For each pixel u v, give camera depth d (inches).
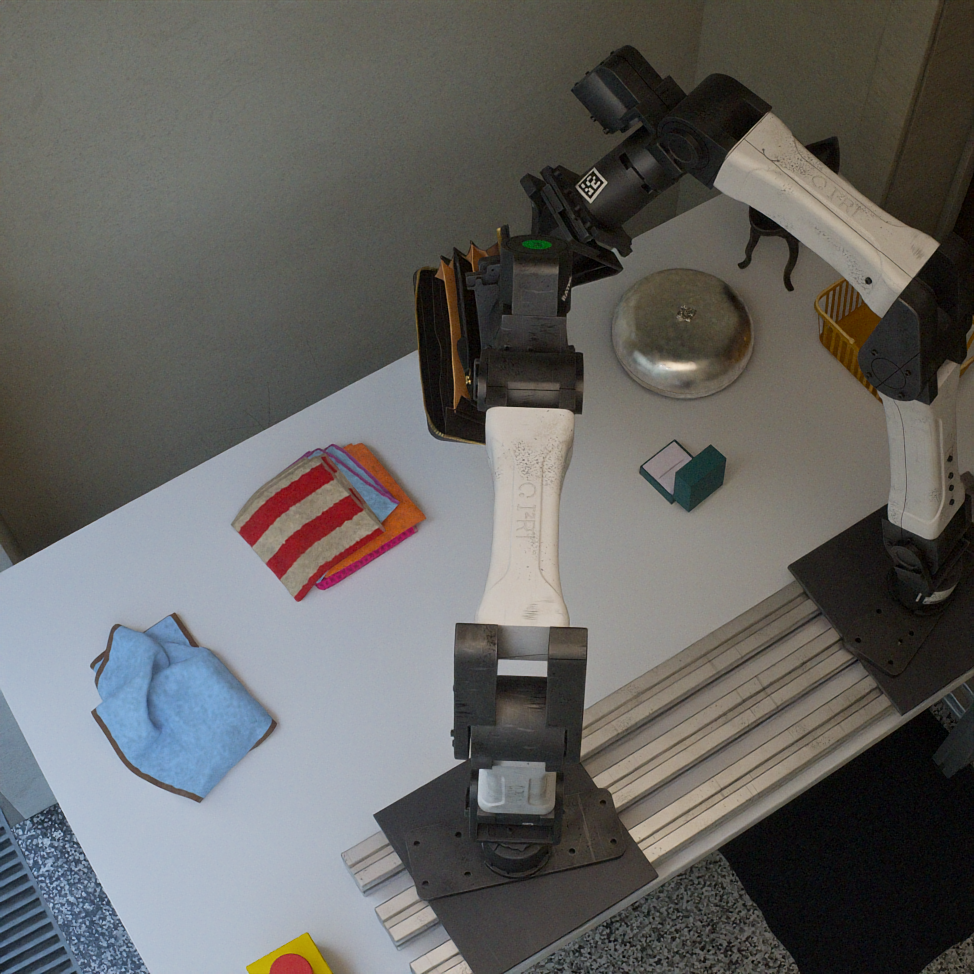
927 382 50.48
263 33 70.11
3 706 80.45
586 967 88.77
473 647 41.97
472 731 43.55
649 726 61.94
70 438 86.24
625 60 51.28
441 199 88.17
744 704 61.08
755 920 90.00
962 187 82.48
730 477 67.45
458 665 42.14
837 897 90.35
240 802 60.56
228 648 63.72
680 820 58.84
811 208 48.92
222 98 72.03
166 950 57.65
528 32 80.50
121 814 60.27
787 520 66.44
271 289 86.03
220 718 61.15
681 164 50.65
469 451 68.10
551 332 48.16
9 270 72.92
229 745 60.57
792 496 66.99
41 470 87.00
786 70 82.72
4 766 85.84
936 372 50.71
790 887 90.73
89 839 59.75
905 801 93.18
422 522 66.47
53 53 63.88
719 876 91.34
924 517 56.59
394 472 67.62
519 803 50.91
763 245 73.43
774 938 89.44
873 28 73.63
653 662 63.38
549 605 42.70
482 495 67.07
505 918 56.54
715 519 66.48
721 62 88.47
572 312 71.57
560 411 45.96
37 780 89.55
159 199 75.14
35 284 74.77
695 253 73.19
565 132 89.54
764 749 59.89
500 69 81.73
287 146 77.36
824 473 67.53
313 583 64.07
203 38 68.24
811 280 72.46
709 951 89.14
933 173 80.45
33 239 72.23
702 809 59.04
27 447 84.60
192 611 64.51
